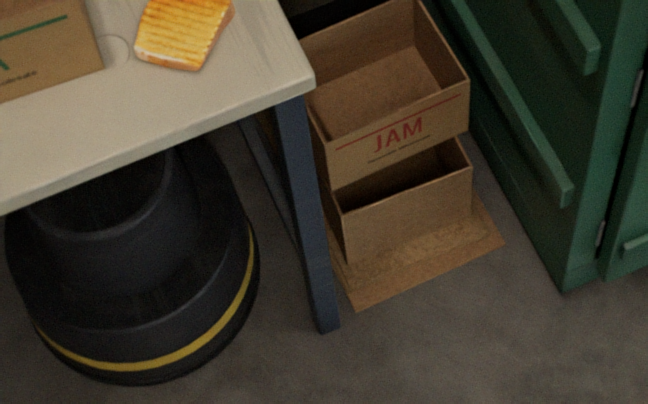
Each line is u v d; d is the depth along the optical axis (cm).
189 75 159.6
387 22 226.4
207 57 160.7
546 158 203.0
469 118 245.3
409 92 231.8
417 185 244.7
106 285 213.5
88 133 156.9
